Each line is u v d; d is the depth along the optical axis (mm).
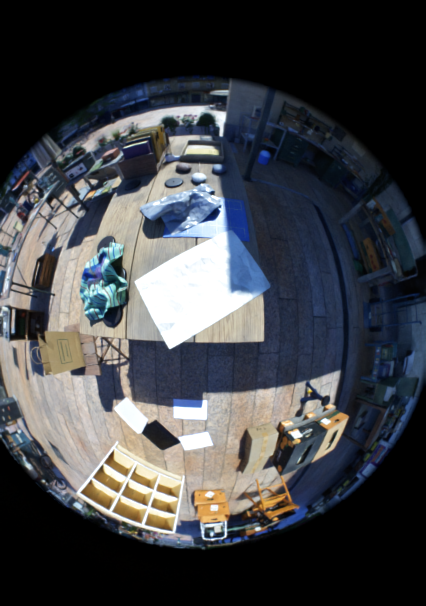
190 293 432
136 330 420
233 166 513
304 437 741
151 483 764
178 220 454
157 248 449
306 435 766
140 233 457
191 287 434
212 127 1066
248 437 982
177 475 980
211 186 487
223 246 449
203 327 421
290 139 846
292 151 1125
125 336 420
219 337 420
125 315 425
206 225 457
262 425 1058
